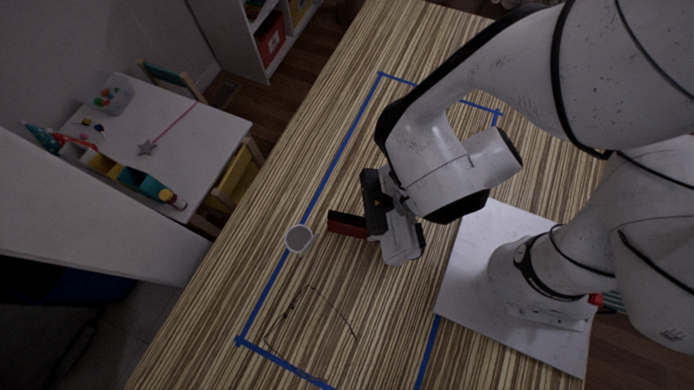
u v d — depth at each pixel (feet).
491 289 2.109
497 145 1.291
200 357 2.017
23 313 3.548
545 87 0.653
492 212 2.330
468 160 1.236
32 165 1.263
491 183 1.300
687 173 1.053
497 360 1.986
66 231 1.502
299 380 1.957
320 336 2.057
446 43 3.109
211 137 3.922
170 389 1.947
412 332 2.058
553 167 2.535
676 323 0.941
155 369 1.993
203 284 2.201
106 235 1.726
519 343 1.975
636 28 0.487
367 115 2.769
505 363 1.979
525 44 0.688
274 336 2.060
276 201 2.449
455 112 2.769
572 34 0.585
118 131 3.979
